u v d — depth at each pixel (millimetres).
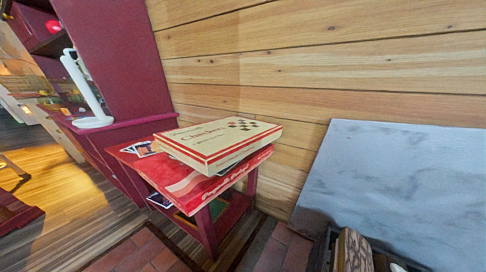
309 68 416
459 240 394
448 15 264
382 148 383
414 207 411
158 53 710
